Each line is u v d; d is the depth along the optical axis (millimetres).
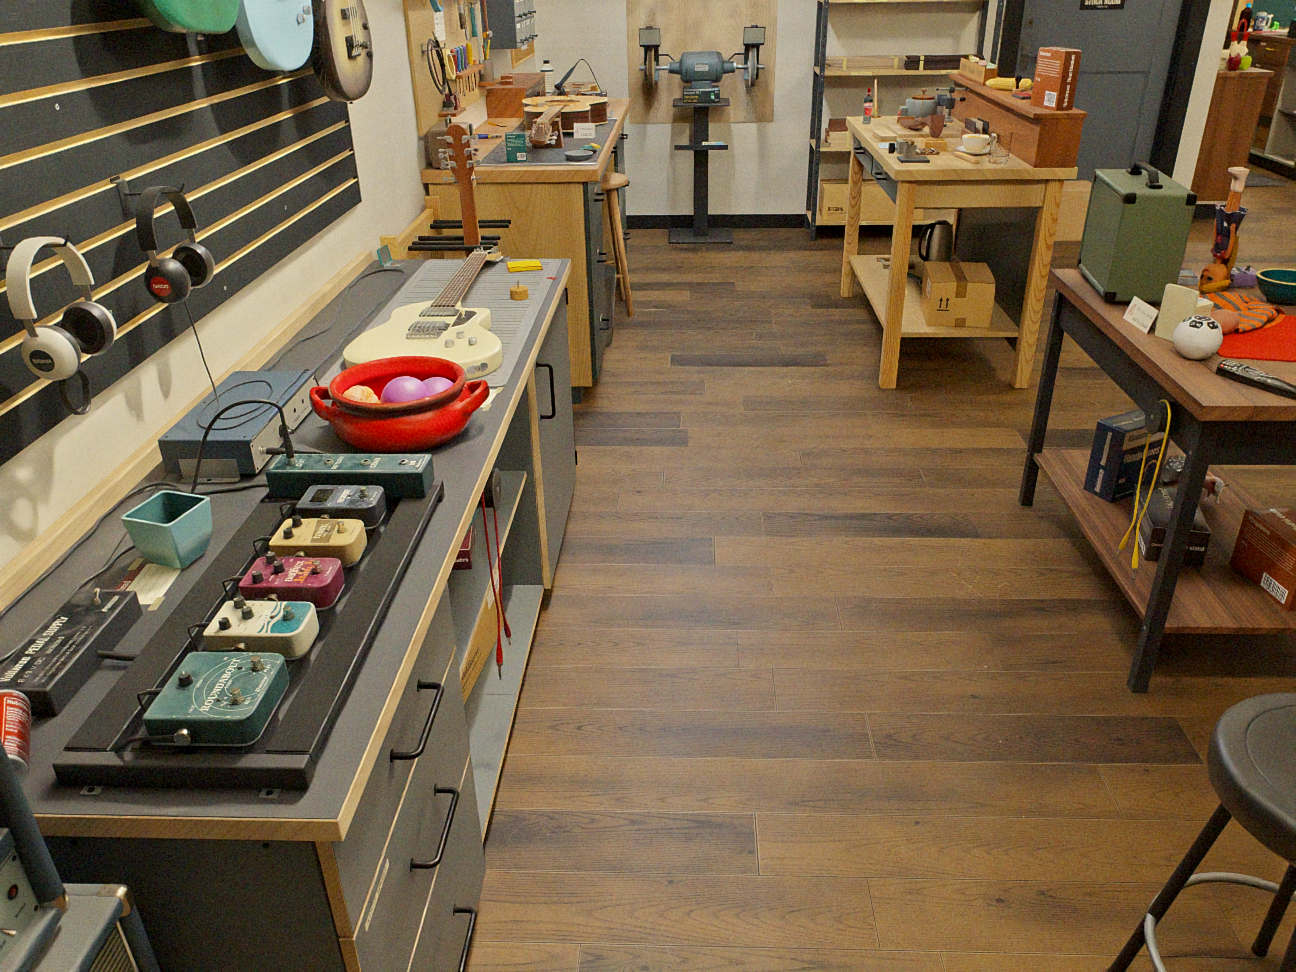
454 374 1893
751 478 3415
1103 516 2771
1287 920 1834
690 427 3792
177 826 1046
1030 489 3188
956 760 2210
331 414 1796
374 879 1216
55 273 1511
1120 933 1815
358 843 1155
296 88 2420
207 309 1982
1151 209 2470
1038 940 1805
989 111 4192
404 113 3383
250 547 1452
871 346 4540
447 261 2925
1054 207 3734
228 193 2070
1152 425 2236
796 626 2659
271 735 1147
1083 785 2138
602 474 3459
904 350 4488
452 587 2063
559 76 6154
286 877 1090
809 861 1970
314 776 1088
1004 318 4176
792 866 1960
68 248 1429
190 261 1788
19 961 883
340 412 1784
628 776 2182
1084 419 3799
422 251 3613
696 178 6156
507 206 3640
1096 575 2853
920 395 4030
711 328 4794
